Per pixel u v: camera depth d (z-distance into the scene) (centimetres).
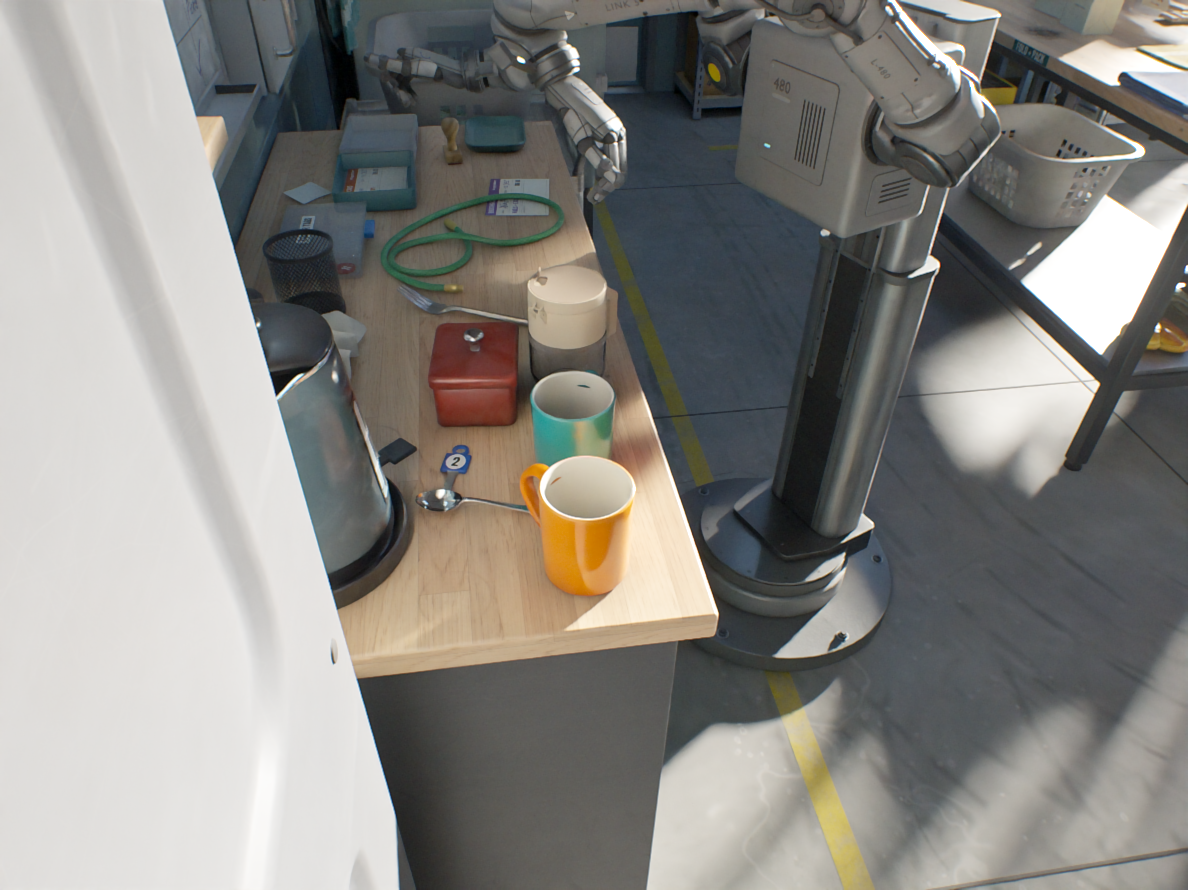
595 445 78.6
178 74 28.5
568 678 75.4
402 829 88.1
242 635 32.7
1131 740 160.0
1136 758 157.1
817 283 154.9
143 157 24.4
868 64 95.1
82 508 20.6
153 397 25.9
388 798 60.2
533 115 215.5
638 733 83.0
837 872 140.8
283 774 33.0
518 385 96.3
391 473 84.6
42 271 19.8
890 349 148.0
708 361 256.7
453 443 88.3
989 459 222.5
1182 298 221.8
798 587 171.4
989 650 175.6
